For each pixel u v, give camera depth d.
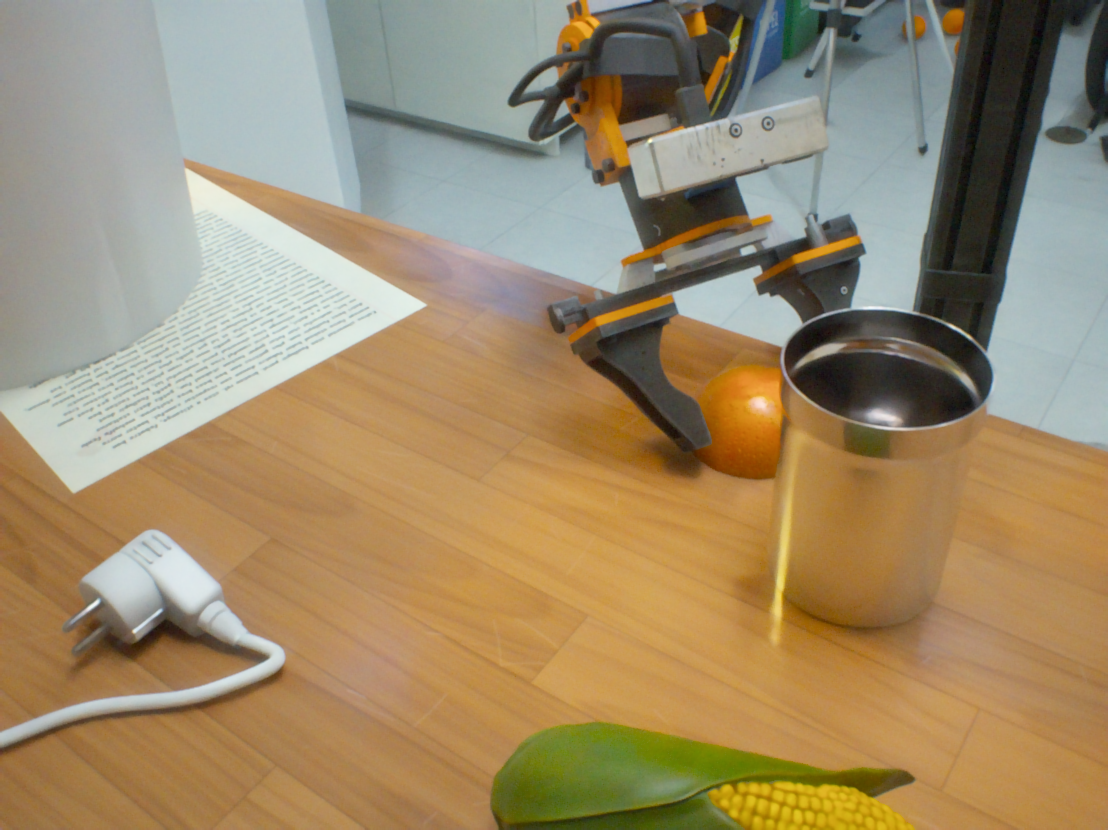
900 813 0.371
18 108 0.526
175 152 0.653
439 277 0.686
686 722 0.407
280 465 0.546
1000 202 0.787
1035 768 0.381
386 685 0.431
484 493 0.519
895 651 0.427
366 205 2.765
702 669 0.427
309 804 0.389
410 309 0.657
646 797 0.316
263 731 0.416
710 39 0.643
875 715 0.404
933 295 0.838
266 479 0.538
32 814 0.392
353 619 0.460
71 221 0.577
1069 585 0.448
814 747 0.395
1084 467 0.505
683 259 0.503
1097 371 2.010
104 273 0.609
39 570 0.496
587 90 0.512
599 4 0.512
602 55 0.492
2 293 0.576
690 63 0.458
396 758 0.403
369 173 2.920
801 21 3.374
